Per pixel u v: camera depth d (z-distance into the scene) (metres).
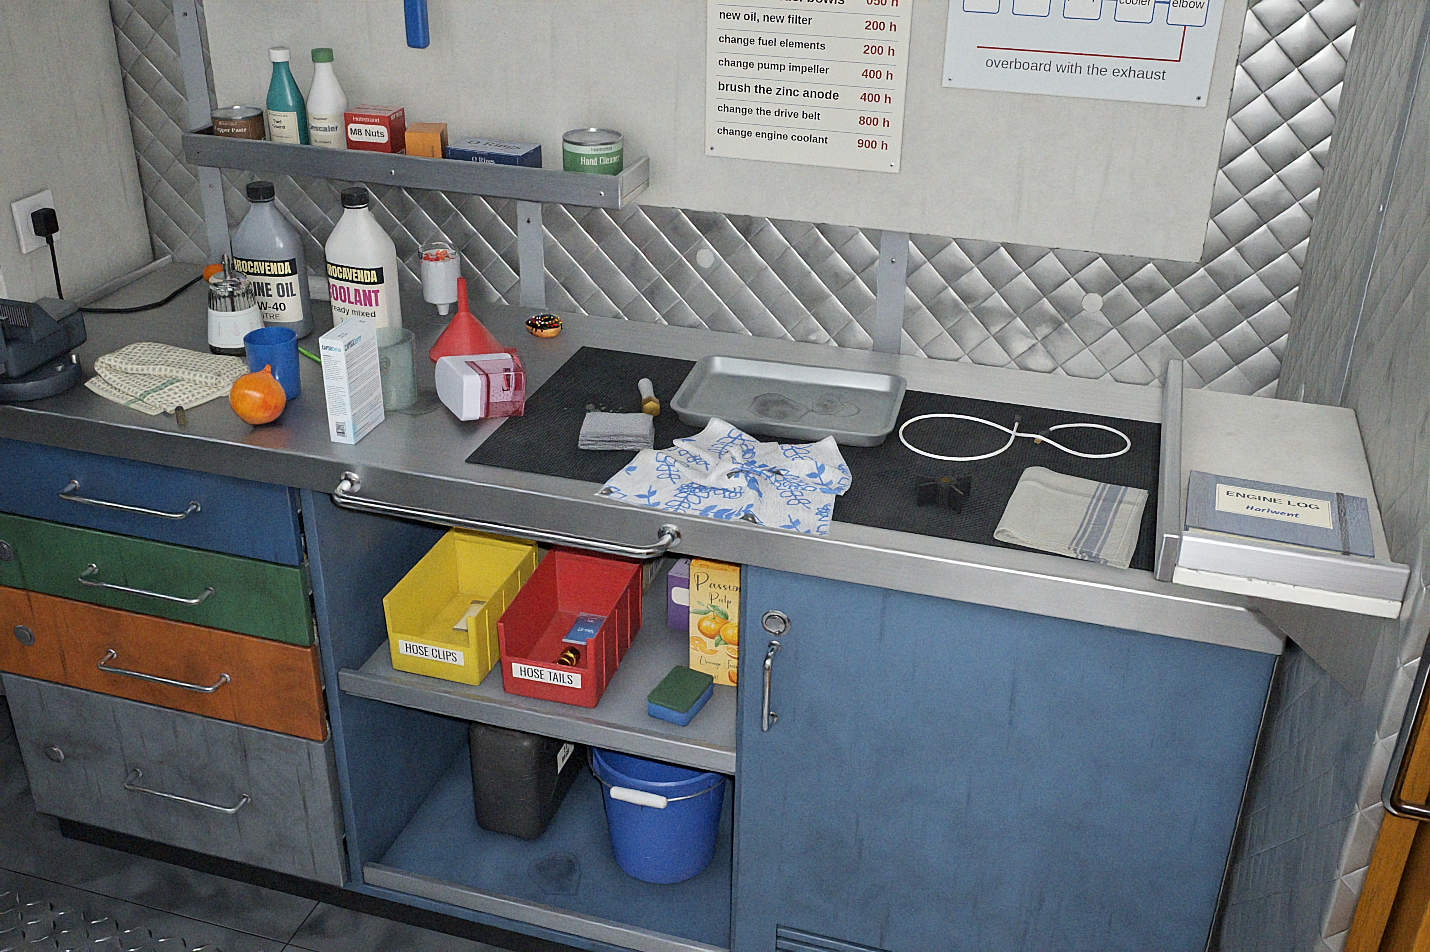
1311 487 1.257
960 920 1.888
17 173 2.216
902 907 1.908
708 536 1.711
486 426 1.958
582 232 2.286
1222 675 1.613
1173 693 1.642
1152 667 1.635
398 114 2.212
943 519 1.735
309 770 2.138
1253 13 1.857
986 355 2.174
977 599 1.639
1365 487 1.259
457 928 2.272
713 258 2.236
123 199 2.460
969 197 2.058
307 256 2.463
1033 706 1.706
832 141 2.079
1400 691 1.090
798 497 1.777
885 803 1.839
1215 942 1.810
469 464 1.854
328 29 2.244
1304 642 1.174
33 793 2.364
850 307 2.206
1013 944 1.879
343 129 2.235
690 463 1.856
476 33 2.173
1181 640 1.609
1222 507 1.187
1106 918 1.814
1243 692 1.615
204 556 2.006
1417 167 1.289
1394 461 1.196
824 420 1.975
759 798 1.898
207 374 2.019
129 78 2.412
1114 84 1.929
